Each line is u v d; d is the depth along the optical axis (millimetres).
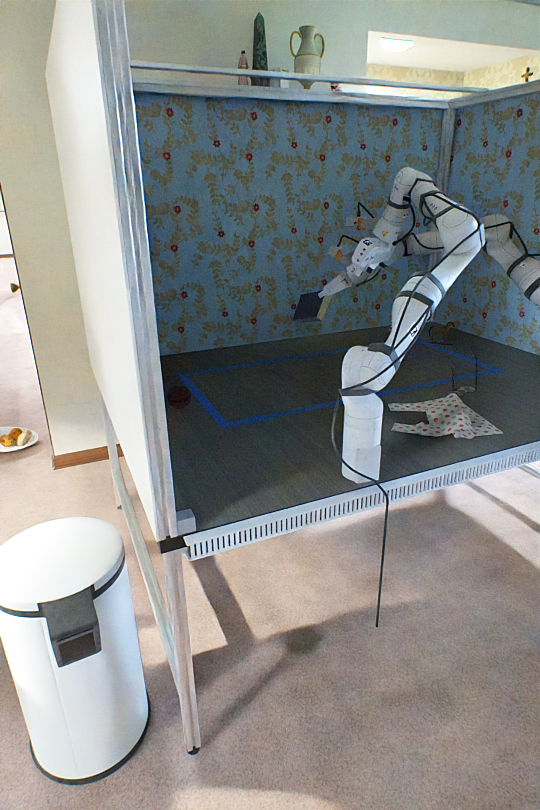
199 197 2109
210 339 2345
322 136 2228
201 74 2407
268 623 1768
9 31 2076
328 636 1713
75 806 1249
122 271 866
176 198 2074
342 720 1442
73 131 1216
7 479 2679
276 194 2235
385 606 1832
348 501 1214
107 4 729
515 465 1424
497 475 2653
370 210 2446
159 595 1598
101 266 1150
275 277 2368
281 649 1667
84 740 1247
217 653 1656
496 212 2288
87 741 1251
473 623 1756
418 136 2414
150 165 1993
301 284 2435
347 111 2234
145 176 1999
